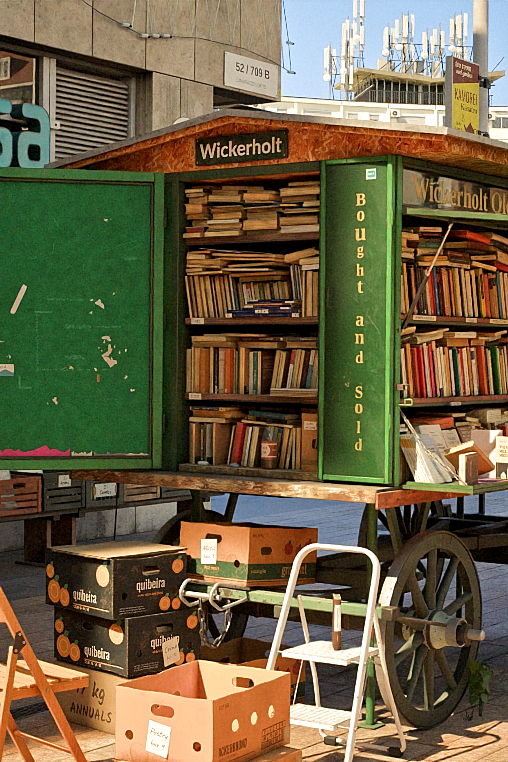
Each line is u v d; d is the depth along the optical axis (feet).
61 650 21.114
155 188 21.391
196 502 22.699
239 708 15.903
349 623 21.519
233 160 20.841
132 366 21.443
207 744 15.499
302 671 22.362
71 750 17.227
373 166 19.421
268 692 16.418
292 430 20.762
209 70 45.163
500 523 27.154
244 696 15.986
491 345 22.089
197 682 17.498
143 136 21.227
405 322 19.471
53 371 21.175
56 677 17.295
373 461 19.464
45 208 21.101
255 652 23.022
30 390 21.102
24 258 21.045
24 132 38.955
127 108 43.291
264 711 16.335
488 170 20.942
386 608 19.248
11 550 38.713
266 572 20.854
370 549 20.828
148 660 20.282
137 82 43.398
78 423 21.274
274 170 20.478
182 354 21.642
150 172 21.372
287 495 19.829
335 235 19.785
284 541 21.168
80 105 41.678
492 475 20.534
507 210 21.940
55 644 21.220
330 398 19.857
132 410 21.456
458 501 29.087
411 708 20.360
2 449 21.025
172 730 15.715
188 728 15.617
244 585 20.530
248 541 20.552
